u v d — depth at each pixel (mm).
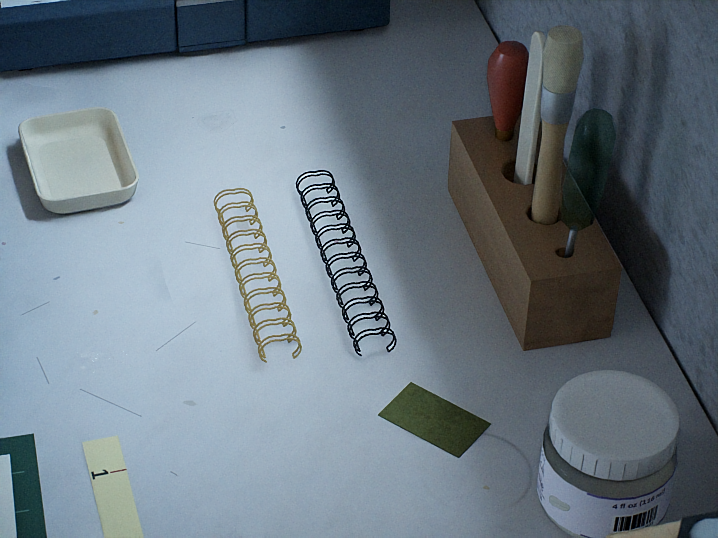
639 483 828
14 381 906
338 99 1105
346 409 896
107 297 957
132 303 954
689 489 859
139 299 957
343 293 964
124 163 1039
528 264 909
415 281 973
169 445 874
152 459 867
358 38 1159
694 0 844
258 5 1122
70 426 883
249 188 1034
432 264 985
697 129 863
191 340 933
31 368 914
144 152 1058
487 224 963
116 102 1097
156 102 1098
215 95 1105
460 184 1006
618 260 991
